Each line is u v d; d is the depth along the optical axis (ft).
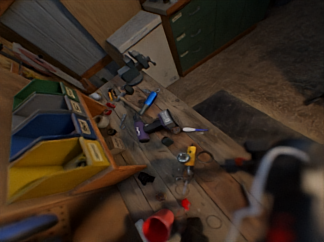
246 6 4.017
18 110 1.315
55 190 0.993
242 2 3.845
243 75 4.707
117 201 1.543
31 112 1.402
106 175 1.123
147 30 3.351
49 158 1.097
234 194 1.212
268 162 0.479
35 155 0.980
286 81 4.066
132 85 2.323
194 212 1.288
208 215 1.236
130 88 2.143
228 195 1.227
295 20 4.646
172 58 4.582
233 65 5.011
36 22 3.422
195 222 1.155
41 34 3.658
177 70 5.668
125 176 1.577
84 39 4.190
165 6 3.187
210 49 4.920
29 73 2.519
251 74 4.593
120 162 1.873
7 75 1.765
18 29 3.394
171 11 3.176
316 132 3.366
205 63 5.585
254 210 0.367
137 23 3.525
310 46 4.142
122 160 1.872
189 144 1.554
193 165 1.345
